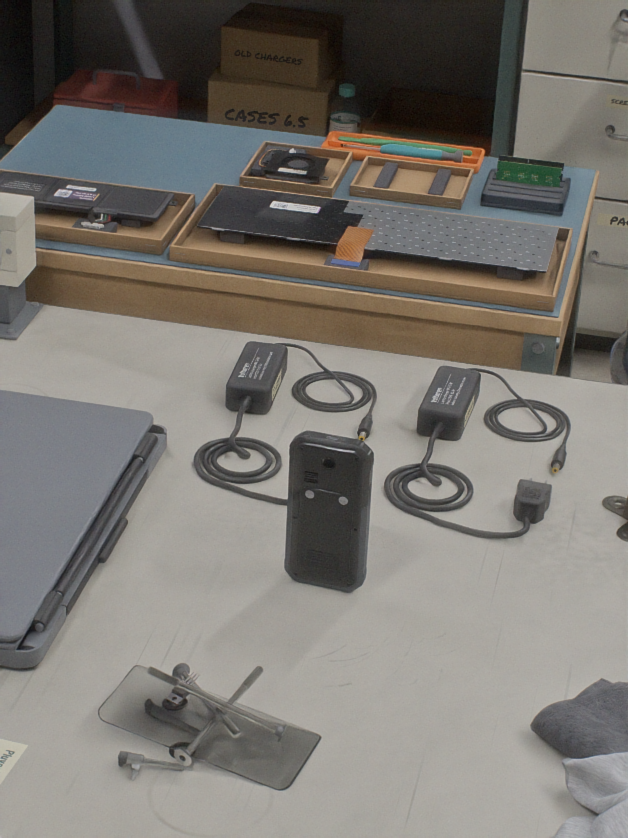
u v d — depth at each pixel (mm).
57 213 1953
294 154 2082
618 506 1603
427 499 1596
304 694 1368
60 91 3788
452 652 1420
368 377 1788
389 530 1561
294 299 1851
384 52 3956
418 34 3922
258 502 1590
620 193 3298
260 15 3829
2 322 1843
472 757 1316
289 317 1870
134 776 1278
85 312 1880
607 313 3408
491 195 2018
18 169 2057
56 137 2142
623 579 1514
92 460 1576
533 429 1716
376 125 3809
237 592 1475
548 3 3171
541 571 1519
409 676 1392
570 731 1313
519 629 1449
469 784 1291
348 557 1461
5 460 1570
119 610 1448
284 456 1656
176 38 4039
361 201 2022
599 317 3415
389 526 1566
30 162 2076
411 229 1918
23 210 1799
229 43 3776
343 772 1296
